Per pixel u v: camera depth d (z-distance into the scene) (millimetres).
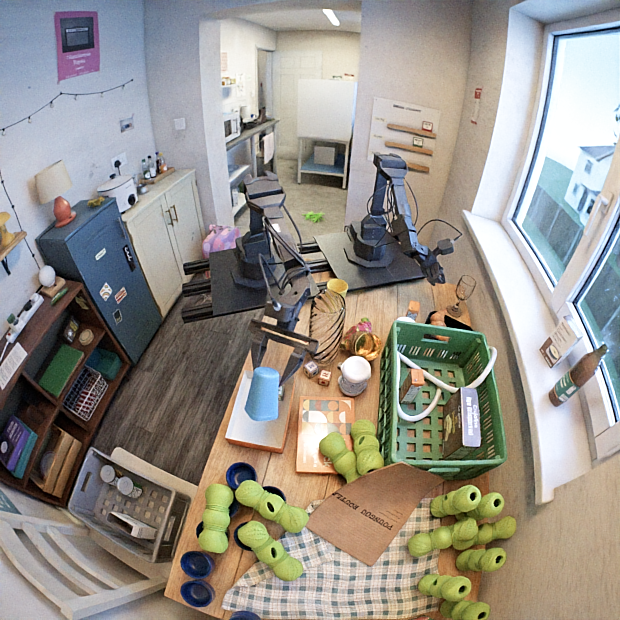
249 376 825
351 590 424
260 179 726
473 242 1127
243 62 2502
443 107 1235
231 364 1731
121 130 1349
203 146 1722
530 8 322
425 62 1060
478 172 1065
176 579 410
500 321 821
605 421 353
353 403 764
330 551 502
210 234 1991
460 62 987
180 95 1439
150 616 361
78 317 1303
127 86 1206
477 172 1076
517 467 523
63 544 397
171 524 648
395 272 1128
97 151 1229
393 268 1146
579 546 192
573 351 550
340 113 2857
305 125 3056
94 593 272
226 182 2173
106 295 1271
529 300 759
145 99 1430
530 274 862
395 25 929
